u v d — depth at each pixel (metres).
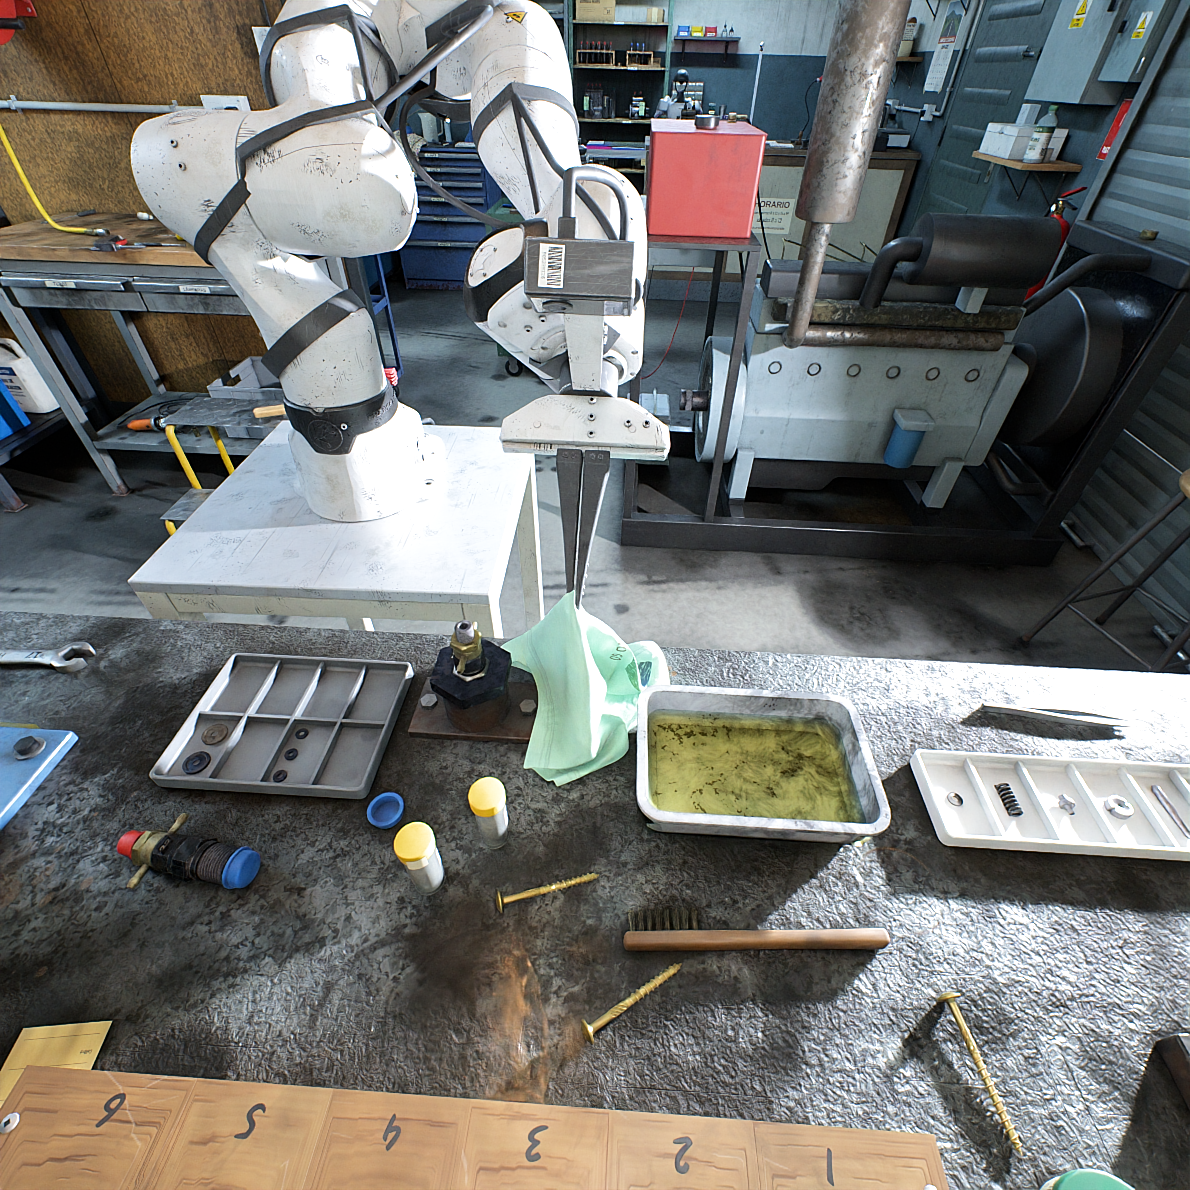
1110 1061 0.347
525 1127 0.225
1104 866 0.433
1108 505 2.173
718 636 1.840
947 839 0.436
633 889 0.414
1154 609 1.940
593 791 0.469
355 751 0.487
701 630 1.858
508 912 0.401
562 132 0.607
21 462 2.529
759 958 0.383
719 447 1.900
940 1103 0.331
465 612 0.643
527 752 0.482
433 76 0.659
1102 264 1.633
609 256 0.343
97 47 1.813
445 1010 0.359
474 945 0.386
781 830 0.410
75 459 2.556
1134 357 1.674
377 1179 0.213
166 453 2.611
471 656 0.460
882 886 0.419
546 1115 0.227
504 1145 0.221
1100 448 1.836
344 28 0.554
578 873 0.421
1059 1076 0.341
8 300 1.877
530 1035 0.351
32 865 0.418
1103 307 1.742
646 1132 0.224
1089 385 1.754
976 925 0.401
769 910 0.405
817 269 1.570
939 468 2.065
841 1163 0.219
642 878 0.420
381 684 0.540
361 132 0.494
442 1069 0.338
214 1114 0.226
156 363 2.480
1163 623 1.905
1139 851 0.429
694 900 0.409
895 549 2.118
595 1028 0.347
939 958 0.386
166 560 0.655
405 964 0.377
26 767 0.461
